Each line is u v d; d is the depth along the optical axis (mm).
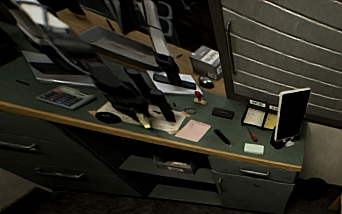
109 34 1402
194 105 1287
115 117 1059
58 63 1120
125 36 1401
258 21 1057
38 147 1217
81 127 1049
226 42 1133
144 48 1428
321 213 2154
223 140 1158
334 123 1508
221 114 1279
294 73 1230
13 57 1133
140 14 1846
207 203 1798
